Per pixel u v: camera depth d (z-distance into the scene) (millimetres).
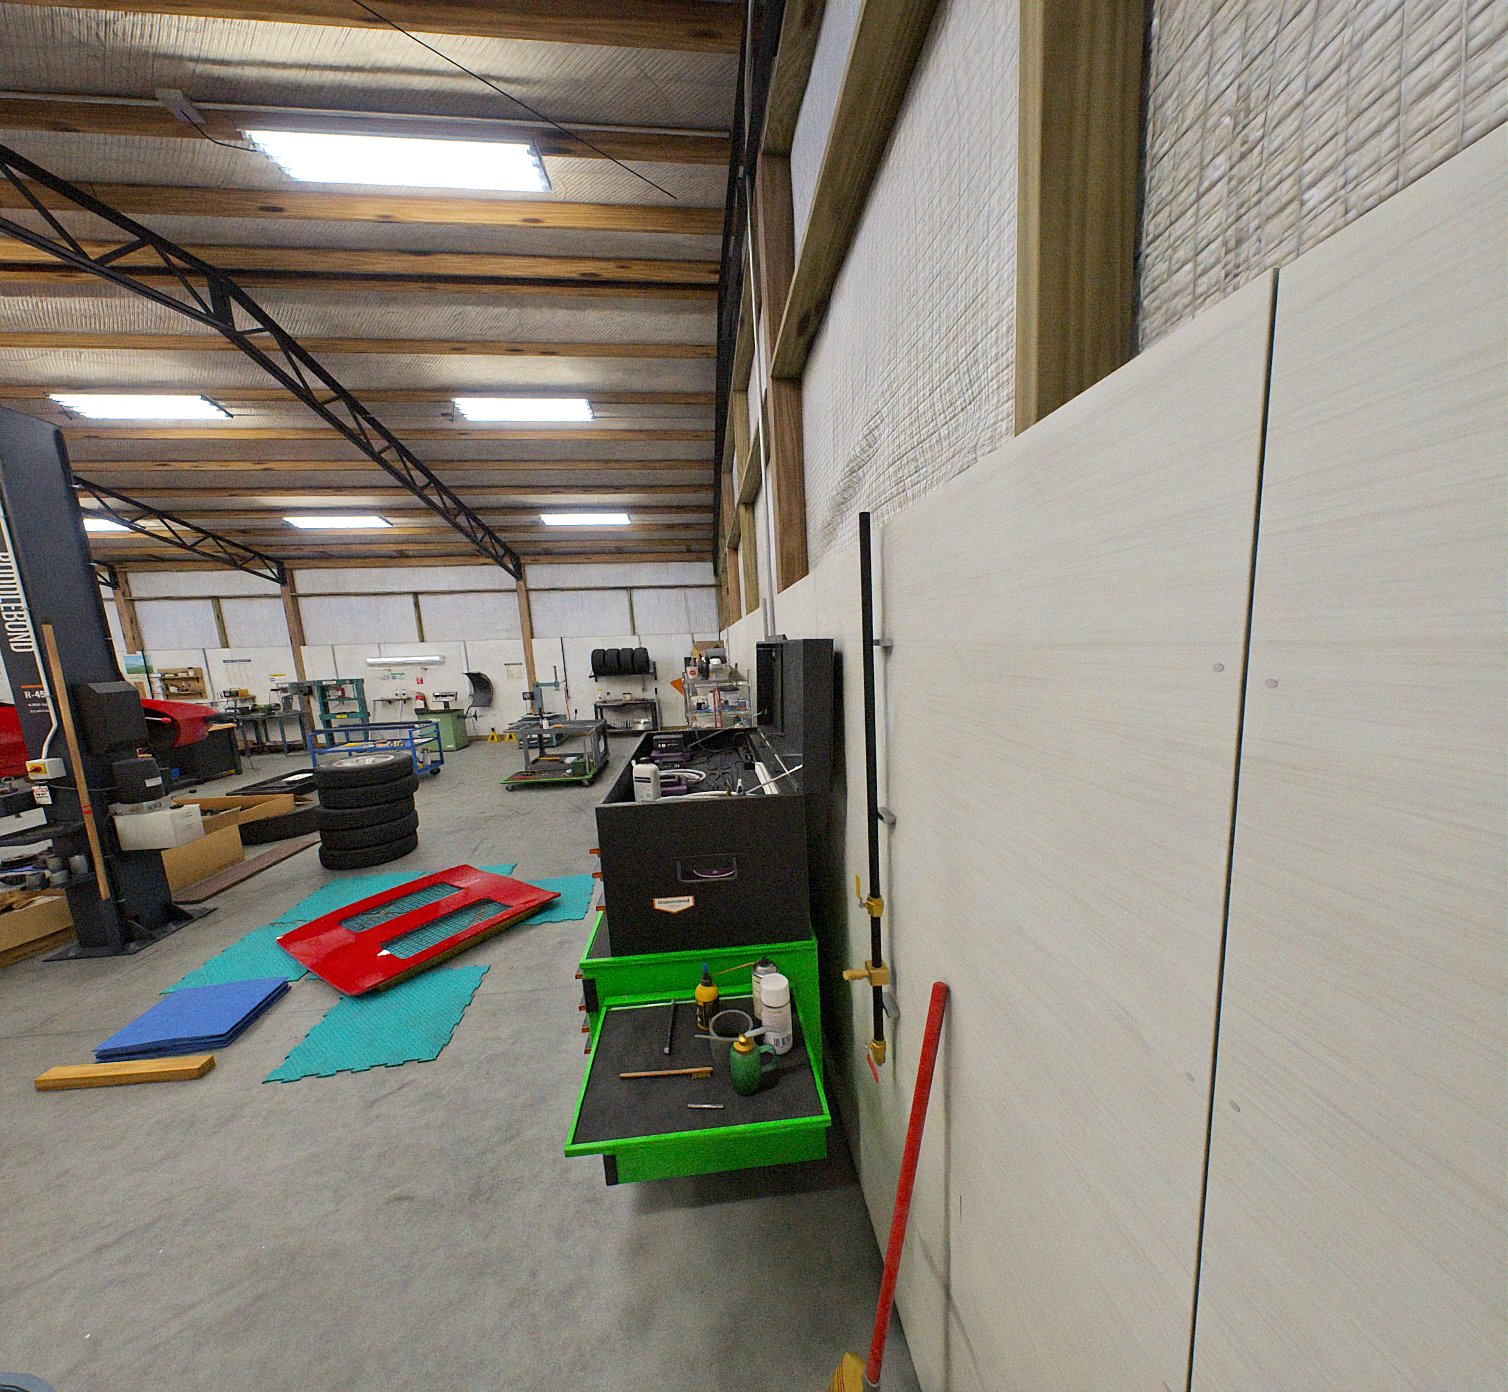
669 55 2085
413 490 5767
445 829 4670
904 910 975
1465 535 232
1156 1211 433
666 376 4781
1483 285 221
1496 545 223
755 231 2341
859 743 1186
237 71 2124
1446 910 247
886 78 983
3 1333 1235
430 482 6093
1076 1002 513
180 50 2032
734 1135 939
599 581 9200
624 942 1307
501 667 9119
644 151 2472
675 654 9378
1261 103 410
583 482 6642
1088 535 453
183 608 8625
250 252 3350
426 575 8915
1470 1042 242
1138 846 424
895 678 934
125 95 2233
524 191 2868
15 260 3268
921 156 935
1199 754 365
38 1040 2201
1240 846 341
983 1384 786
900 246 1045
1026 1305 647
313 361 4260
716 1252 1351
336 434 5304
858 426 1335
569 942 2803
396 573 8869
